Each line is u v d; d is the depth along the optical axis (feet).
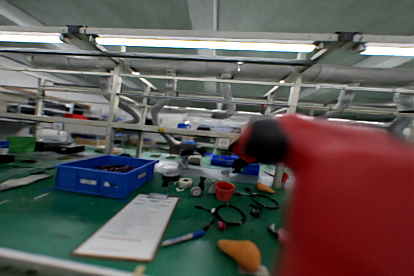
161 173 3.054
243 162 2.177
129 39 2.100
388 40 1.695
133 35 2.002
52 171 2.574
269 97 3.966
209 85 10.701
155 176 2.818
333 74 2.961
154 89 4.689
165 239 1.216
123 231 1.252
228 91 3.213
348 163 0.274
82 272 0.897
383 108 3.739
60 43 7.160
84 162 2.314
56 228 1.226
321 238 0.252
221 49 7.065
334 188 0.269
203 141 4.333
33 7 5.496
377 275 0.187
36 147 4.208
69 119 3.140
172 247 1.139
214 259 1.059
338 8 4.411
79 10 5.435
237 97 4.494
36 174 2.292
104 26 6.191
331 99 13.135
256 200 2.152
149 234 1.245
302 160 0.391
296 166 0.406
